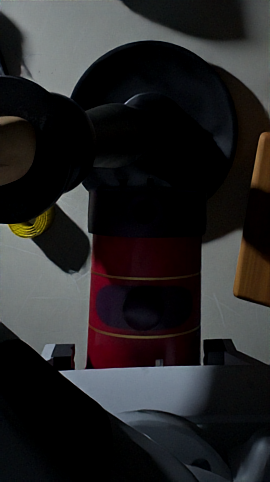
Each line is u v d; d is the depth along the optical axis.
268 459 0.157
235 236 0.462
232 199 0.462
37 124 0.249
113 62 0.479
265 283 0.423
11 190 0.254
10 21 0.515
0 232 0.526
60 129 0.246
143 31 0.479
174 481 0.113
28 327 0.520
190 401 0.199
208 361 0.259
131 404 0.197
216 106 0.457
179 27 0.470
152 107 0.452
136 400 0.200
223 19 0.459
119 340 0.255
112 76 0.484
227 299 0.466
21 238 0.520
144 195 0.250
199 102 0.464
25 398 0.104
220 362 0.259
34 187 0.251
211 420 0.190
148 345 0.253
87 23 0.494
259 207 0.422
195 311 0.269
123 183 0.324
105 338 0.259
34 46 0.509
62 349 0.262
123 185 0.323
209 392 0.205
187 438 0.163
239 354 0.255
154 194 0.255
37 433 0.100
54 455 0.099
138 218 0.254
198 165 0.466
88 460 0.102
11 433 0.098
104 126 0.335
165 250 0.259
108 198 0.261
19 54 0.514
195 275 0.270
